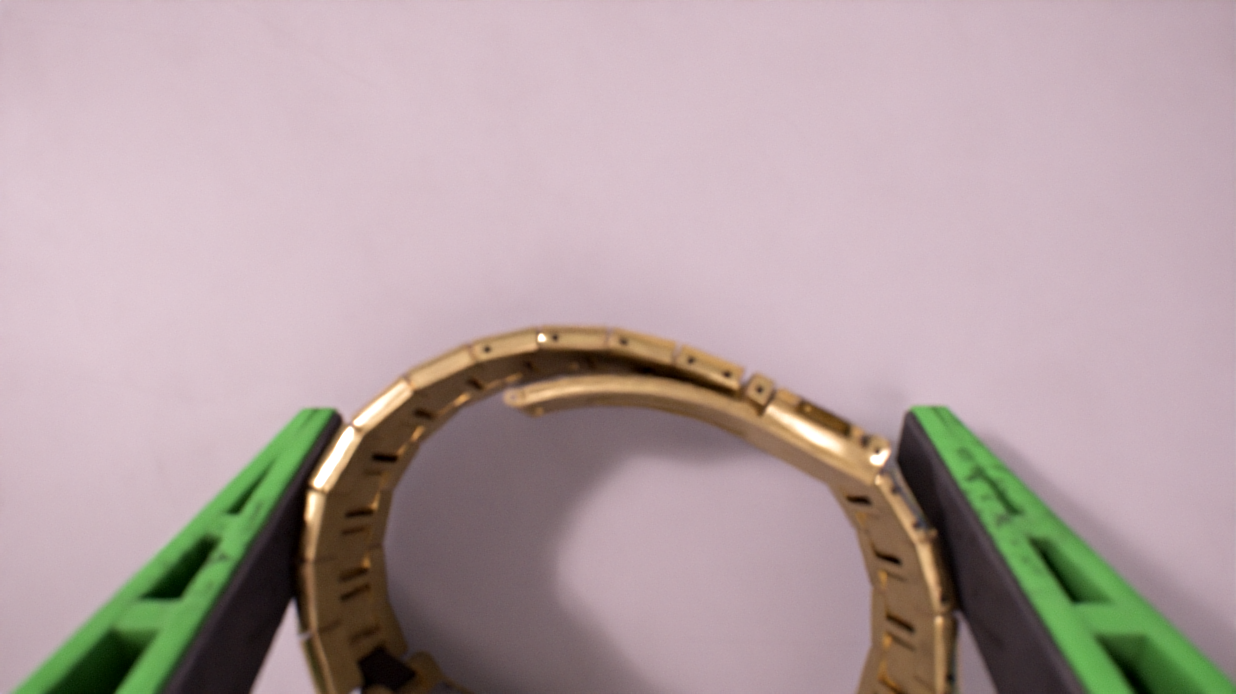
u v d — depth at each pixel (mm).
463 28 117
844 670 99
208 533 77
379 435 87
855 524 98
